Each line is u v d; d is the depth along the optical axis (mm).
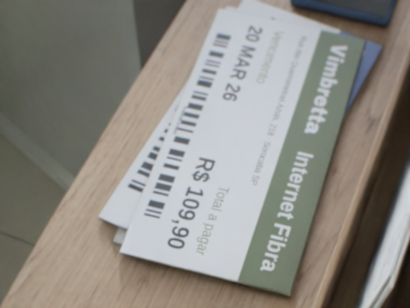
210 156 680
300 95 702
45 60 1378
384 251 577
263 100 701
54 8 1240
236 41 725
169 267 650
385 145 655
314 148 682
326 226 663
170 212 661
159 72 721
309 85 706
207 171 675
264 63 716
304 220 657
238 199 664
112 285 645
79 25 1221
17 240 1595
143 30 1091
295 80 709
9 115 1654
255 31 730
